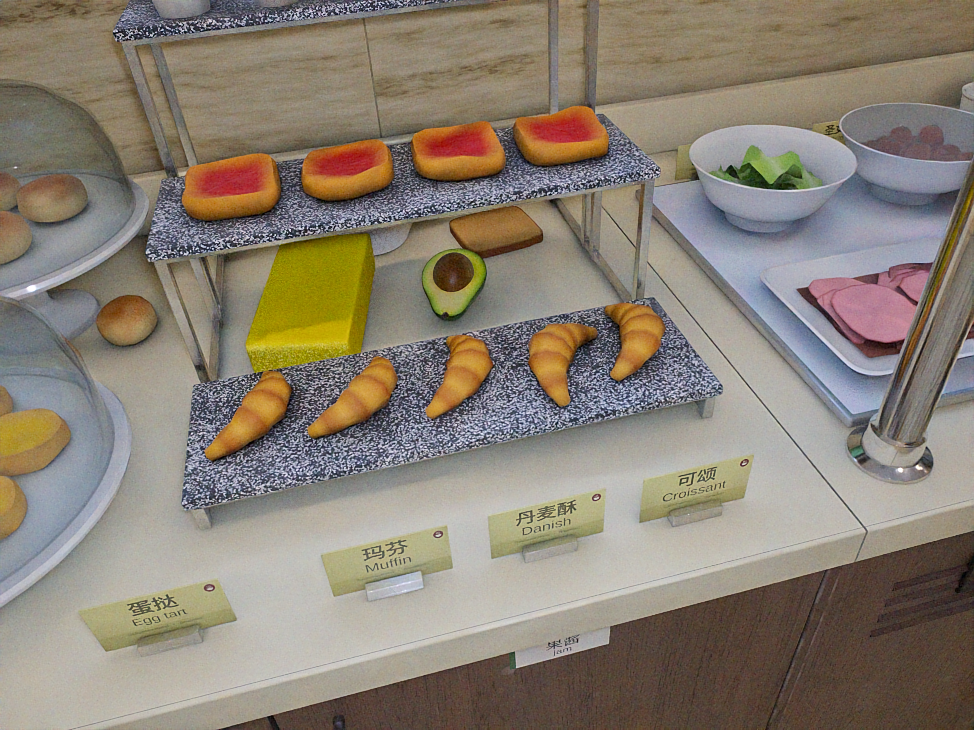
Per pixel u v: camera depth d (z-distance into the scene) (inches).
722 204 34.69
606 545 22.63
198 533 23.86
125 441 23.95
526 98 41.35
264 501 24.76
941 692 34.51
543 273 34.79
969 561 27.13
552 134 28.12
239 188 26.23
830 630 27.77
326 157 27.89
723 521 23.09
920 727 36.72
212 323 32.25
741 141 37.85
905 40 44.90
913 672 32.22
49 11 33.54
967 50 46.37
